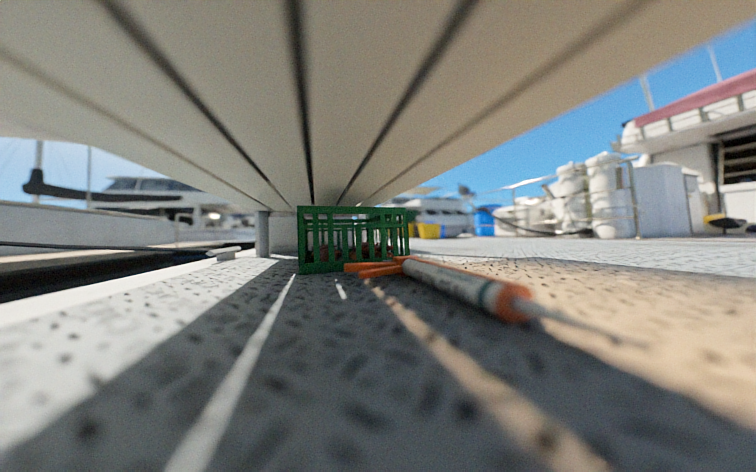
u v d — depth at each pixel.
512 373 0.120
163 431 0.090
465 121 0.204
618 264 0.459
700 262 0.455
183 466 0.076
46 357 0.151
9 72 0.130
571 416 0.092
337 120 0.196
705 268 0.394
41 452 0.083
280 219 1.051
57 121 0.184
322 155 0.280
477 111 0.187
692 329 0.165
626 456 0.075
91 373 0.132
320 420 0.093
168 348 0.159
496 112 0.190
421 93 0.161
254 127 0.204
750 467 0.071
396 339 0.163
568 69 0.141
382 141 0.245
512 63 0.134
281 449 0.081
